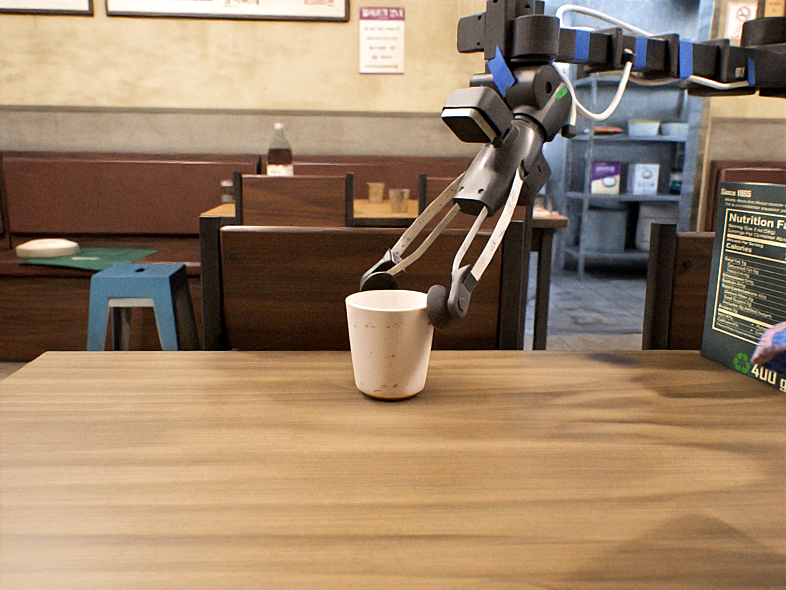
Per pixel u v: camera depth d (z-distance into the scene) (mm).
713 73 919
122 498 429
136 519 406
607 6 4964
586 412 580
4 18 3006
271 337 796
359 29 3107
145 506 420
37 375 653
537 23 650
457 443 516
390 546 382
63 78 3075
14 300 2875
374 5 3091
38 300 2882
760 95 1069
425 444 514
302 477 460
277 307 788
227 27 3072
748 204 669
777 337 330
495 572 360
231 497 432
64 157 3094
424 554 375
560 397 615
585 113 761
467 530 399
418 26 3122
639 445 517
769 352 285
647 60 851
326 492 440
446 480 458
